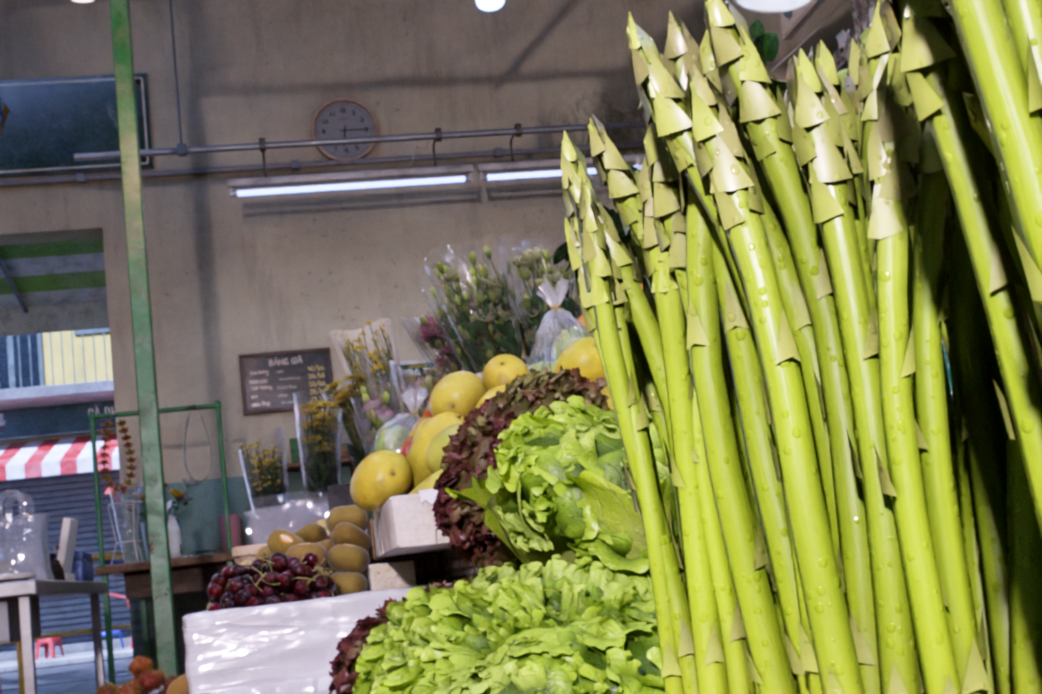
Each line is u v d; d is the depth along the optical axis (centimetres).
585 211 46.5
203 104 737.7
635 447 46.8
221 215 729.0
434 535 170.5
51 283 892.9
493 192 756.9
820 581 31.2
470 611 73.4
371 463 186.4
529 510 80.7
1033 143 21.8
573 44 780.3
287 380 718.8
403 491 187.2
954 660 30.6
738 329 35.5
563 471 80.9
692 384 45.0
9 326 915.7
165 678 275.0
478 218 752.9
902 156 31.6
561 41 779.3
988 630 34.7
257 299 724.5
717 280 35.6
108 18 737.0
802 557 31.4
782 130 34.1
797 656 34.3
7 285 886.0
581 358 197.7
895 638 31.4
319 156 743.6
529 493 82.4
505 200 757.3
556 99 772.7
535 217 758.6
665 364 45.0
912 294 32.0
